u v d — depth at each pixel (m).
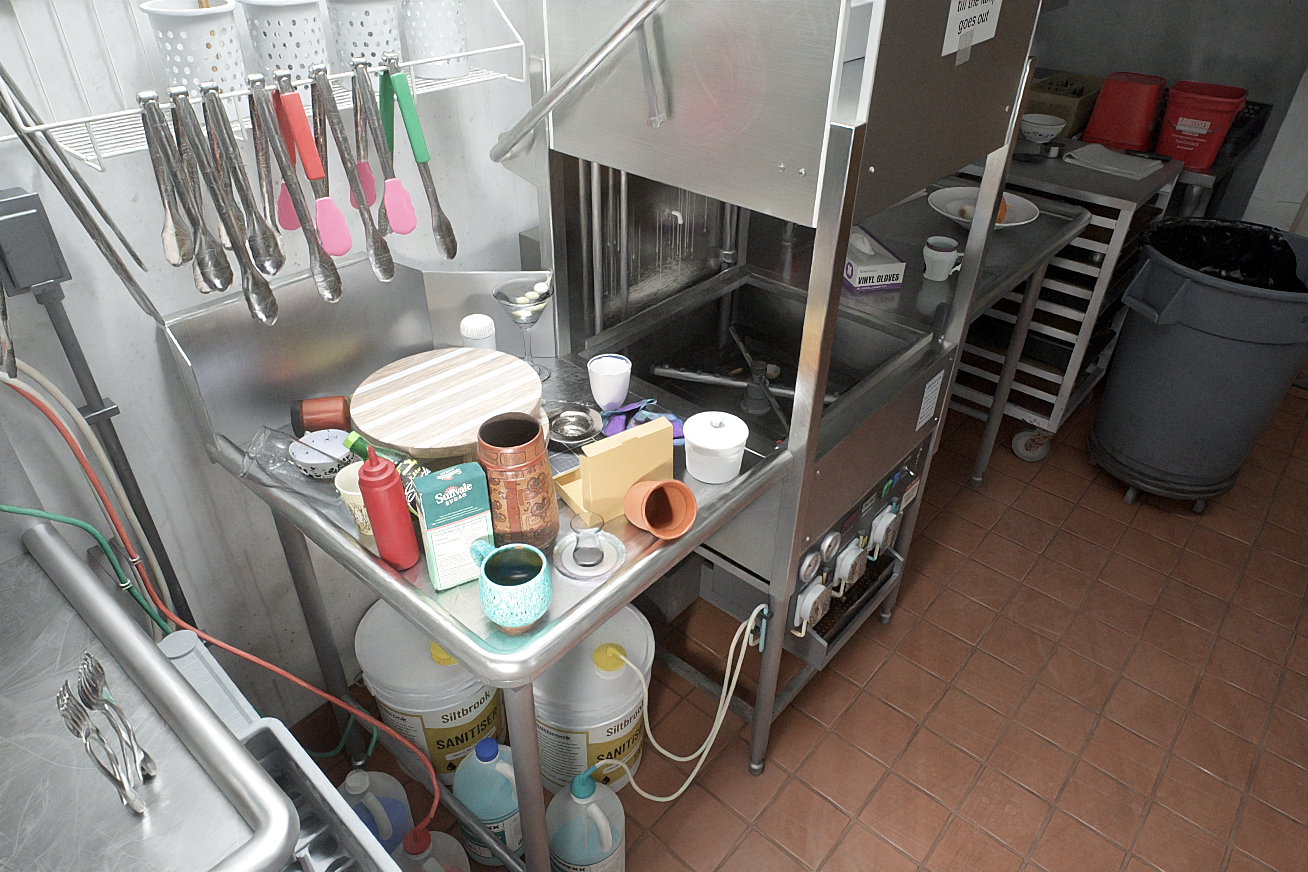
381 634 1.790
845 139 1.121
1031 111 3.137
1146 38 3.433
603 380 1.516
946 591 2.448
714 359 2.098
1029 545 2.620
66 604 1.157
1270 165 2.752
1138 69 3.496
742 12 1.147
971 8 1.251
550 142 1.496
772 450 1.491
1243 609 2.418
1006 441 3.083
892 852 1.806
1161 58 3.429
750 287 2.161
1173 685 2.188
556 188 1.556
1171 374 2.479
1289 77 3.193
